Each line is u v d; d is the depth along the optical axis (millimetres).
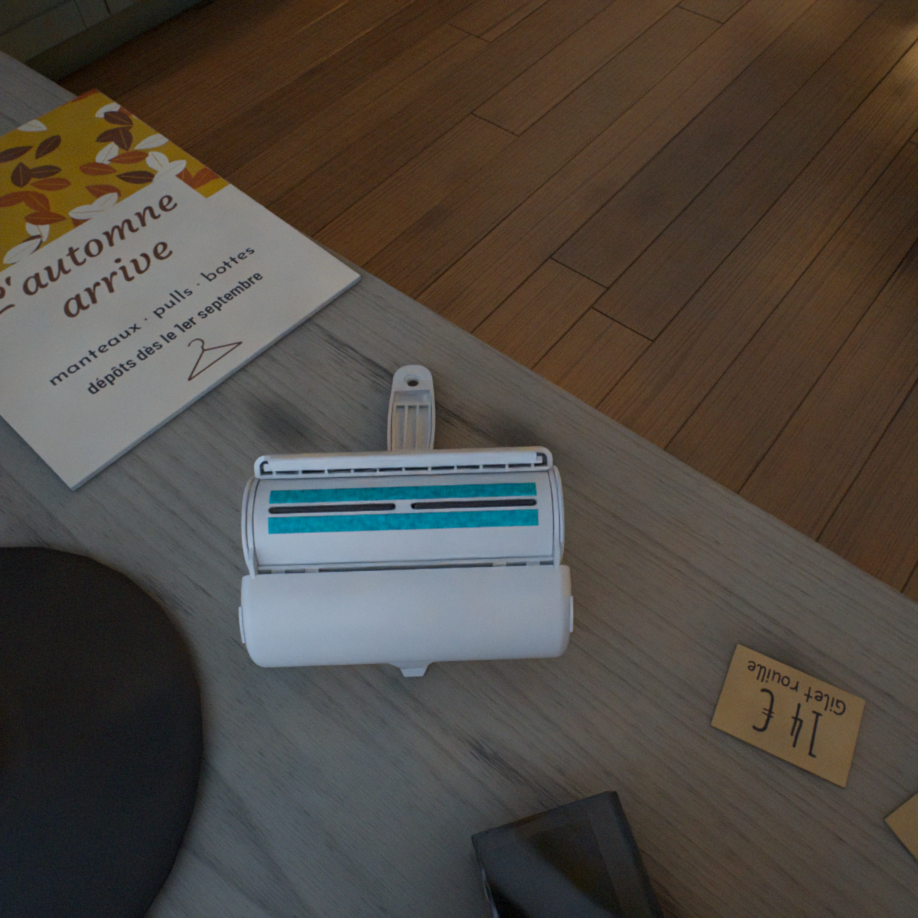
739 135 1461
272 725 506
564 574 468
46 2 1416
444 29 1652
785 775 489
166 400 636
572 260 1291
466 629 467
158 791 469
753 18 1670
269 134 1469
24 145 809
